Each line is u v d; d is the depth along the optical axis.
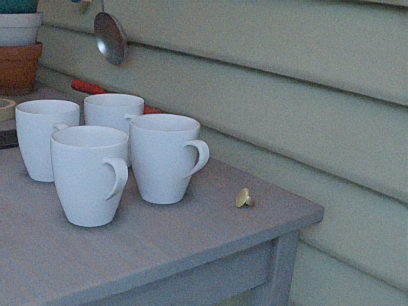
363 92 0.619
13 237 0.527
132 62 1.021
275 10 0.720
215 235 0.571
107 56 1.029
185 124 0.666
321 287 0.725
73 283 0.456
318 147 0.691
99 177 0.535
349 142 0.653
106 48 1.032
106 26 1.004
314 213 0.656
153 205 0.636
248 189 0.709
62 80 1.293
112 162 0.516
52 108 0.714
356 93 0.642
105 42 1.030
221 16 0.804
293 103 0.721
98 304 0.508
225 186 0.714
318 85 0.687
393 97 0.588
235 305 0.881
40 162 0.660
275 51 0.723
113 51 1.021
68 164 0.527
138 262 0.502
